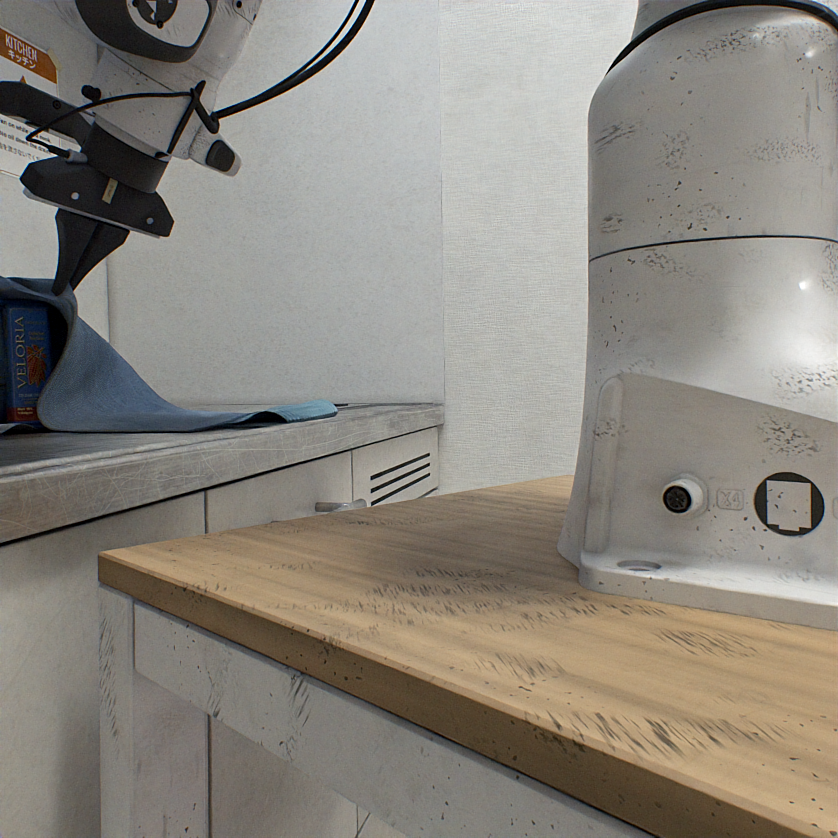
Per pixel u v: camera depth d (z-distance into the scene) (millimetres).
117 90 608
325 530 445
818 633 260
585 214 1175
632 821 178
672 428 316
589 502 335
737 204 318
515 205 1200
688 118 322
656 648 246
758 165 317
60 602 412
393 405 1229
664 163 328
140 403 778
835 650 244
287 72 1276
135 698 379
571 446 1191
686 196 323
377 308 1252
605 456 330
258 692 297
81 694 427
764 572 296
